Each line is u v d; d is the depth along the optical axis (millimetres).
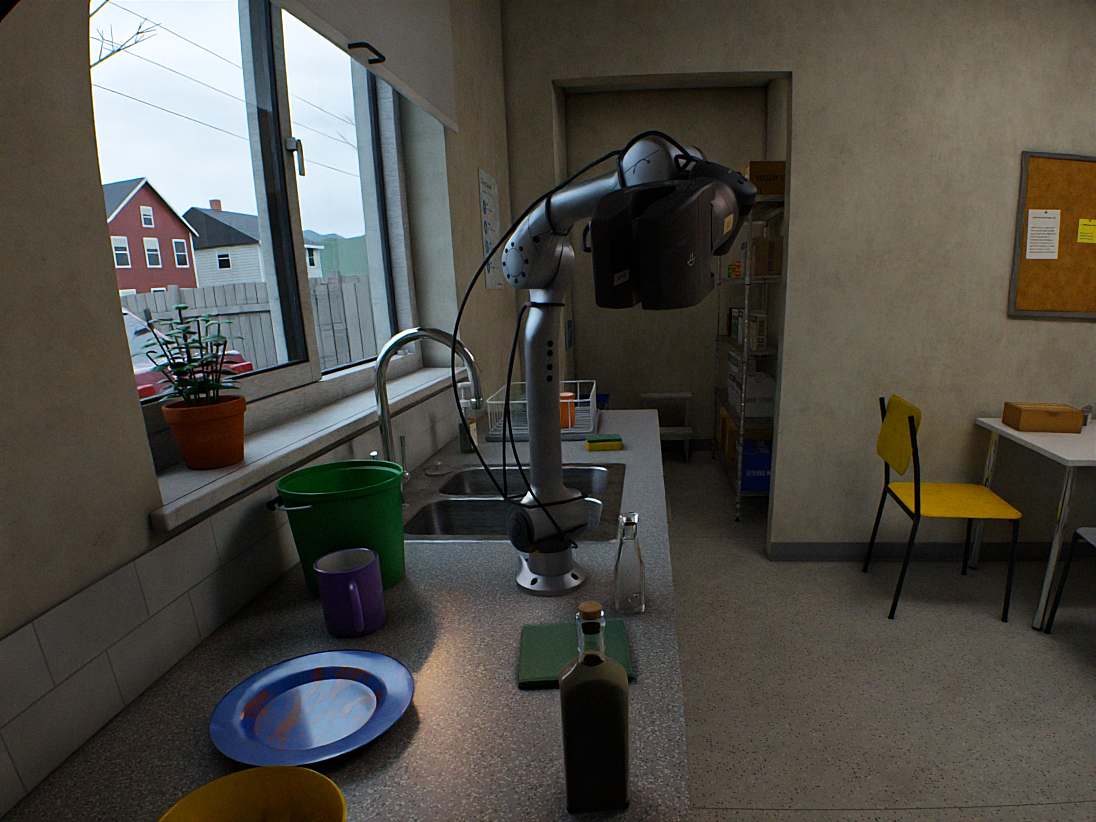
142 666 721
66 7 544
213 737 616
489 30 2358
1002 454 2974
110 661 671
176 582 785
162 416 944
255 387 1190
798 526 3184
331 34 1072
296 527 910
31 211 557
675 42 2532
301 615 900
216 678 750
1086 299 2691
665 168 615
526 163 2744
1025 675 2211
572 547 1022
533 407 874
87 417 648
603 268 448
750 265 3335
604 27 2534
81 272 629
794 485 3117
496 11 2461
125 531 706
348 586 796
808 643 2499
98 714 650
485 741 637
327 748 605
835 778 1802
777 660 2395
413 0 1473
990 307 2763
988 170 2576
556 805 553
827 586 2959
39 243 571
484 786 577
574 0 2507
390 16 1341
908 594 2851
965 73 2456
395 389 1639
